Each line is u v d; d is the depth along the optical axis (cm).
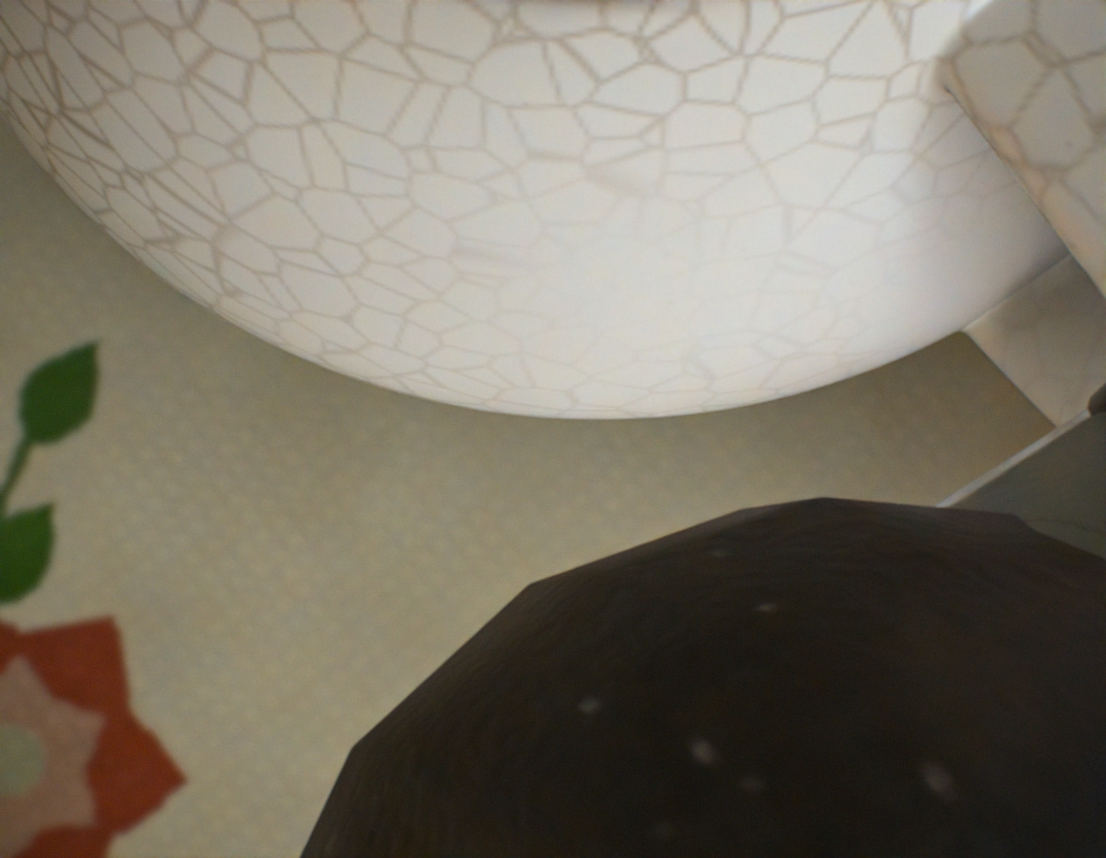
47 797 25.1
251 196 20.3
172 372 25.7
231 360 25.7
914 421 25.7
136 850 25.0
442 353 21.4
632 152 18.9
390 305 20.9
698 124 18.7
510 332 20.9
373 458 25.6
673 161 19.0
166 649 25.3
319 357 22.5
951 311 21.9
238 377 25.7
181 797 25.1
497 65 18.2
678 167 19.0
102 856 25.0
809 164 19.2
